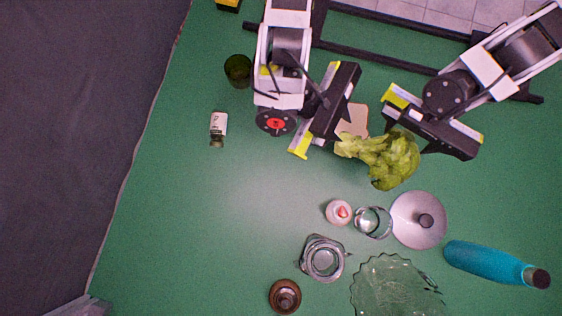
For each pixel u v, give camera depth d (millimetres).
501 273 553
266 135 796
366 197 765
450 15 1718
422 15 1720
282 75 421
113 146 693
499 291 721
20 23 400
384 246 743
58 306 641
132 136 759
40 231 534
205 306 721
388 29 849
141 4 652
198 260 741
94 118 600
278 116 396
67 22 475
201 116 807
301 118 507
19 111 437
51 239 567
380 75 824
